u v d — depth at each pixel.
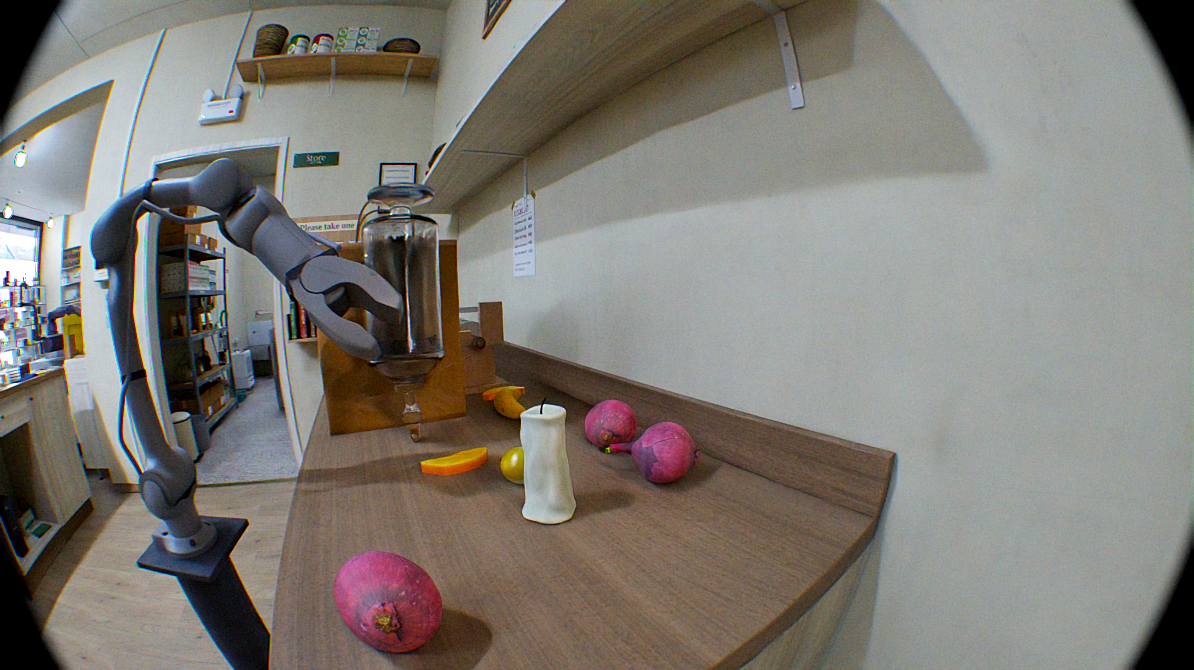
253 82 1.551
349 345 0.381
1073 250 0.155
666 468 0.436
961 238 0.257
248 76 1.476
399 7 1.969
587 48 0.496
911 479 0.310
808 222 0.402
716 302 0.534
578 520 0.390
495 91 0.620
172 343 2.123
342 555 0.291
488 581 0.288
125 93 0.904
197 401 2.289
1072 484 0.150
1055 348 0.180
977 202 0.235
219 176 0.316
